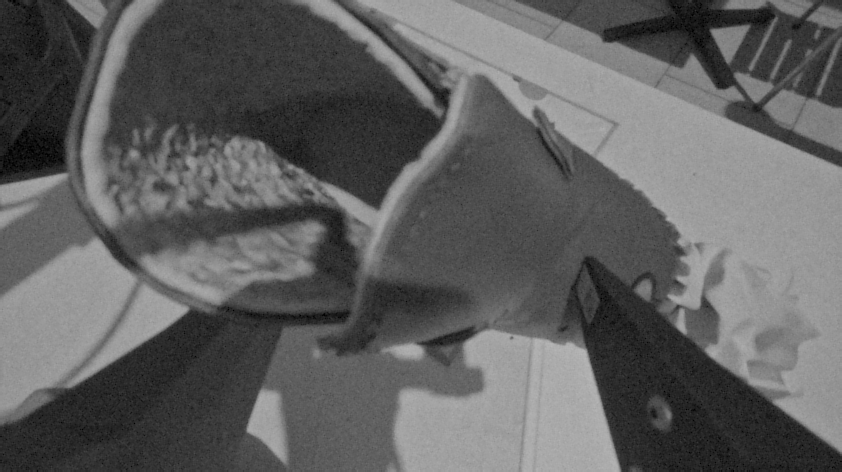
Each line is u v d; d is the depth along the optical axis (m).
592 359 0.108
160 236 0.067
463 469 0.302
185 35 0.067
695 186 0.405
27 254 0.387
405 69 0.061
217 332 0.081
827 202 0.394
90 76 0.059
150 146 0.073
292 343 0.345
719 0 1.683
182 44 0.068
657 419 0.083
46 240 0.393
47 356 0.344
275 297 0.068
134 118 0.067
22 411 0.237
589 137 0.433
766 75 1.494
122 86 0.061
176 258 0.066
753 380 0.317
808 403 0.317
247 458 0.308
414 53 0.061
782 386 0.308
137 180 0.068
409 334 0.072
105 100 0.060
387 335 0.067
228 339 0.085
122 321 0.356
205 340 0.080
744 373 0.306
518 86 0.467
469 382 0.328
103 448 0.058
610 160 0.421
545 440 0.308
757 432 0.070
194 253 0.070
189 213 0.075
